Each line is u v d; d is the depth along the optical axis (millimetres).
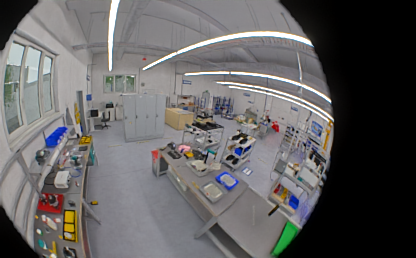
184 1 1321
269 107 6745
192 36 3356
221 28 2020
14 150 377
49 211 495
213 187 1151
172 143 2078
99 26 2294
